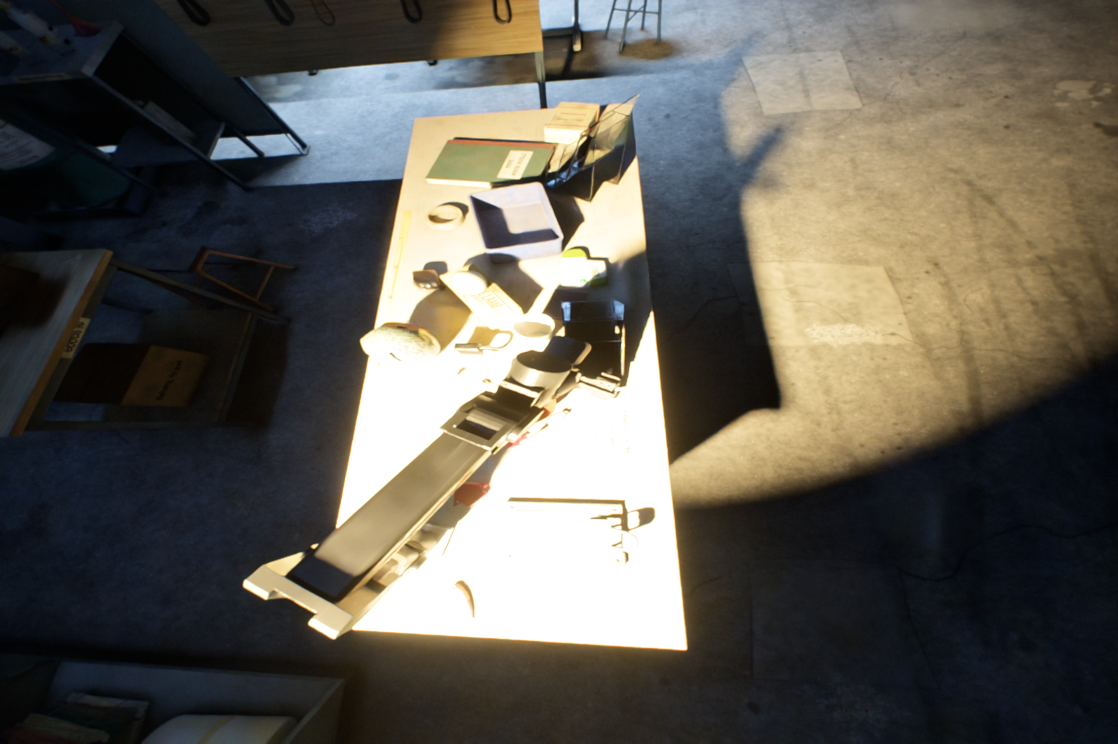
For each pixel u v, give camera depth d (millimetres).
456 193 920
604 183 890
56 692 1289
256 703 1225
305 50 1694
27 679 1242
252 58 1734
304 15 1547
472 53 1702
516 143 933
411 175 956
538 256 819
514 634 585
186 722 1149
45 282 1095
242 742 1072
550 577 608
